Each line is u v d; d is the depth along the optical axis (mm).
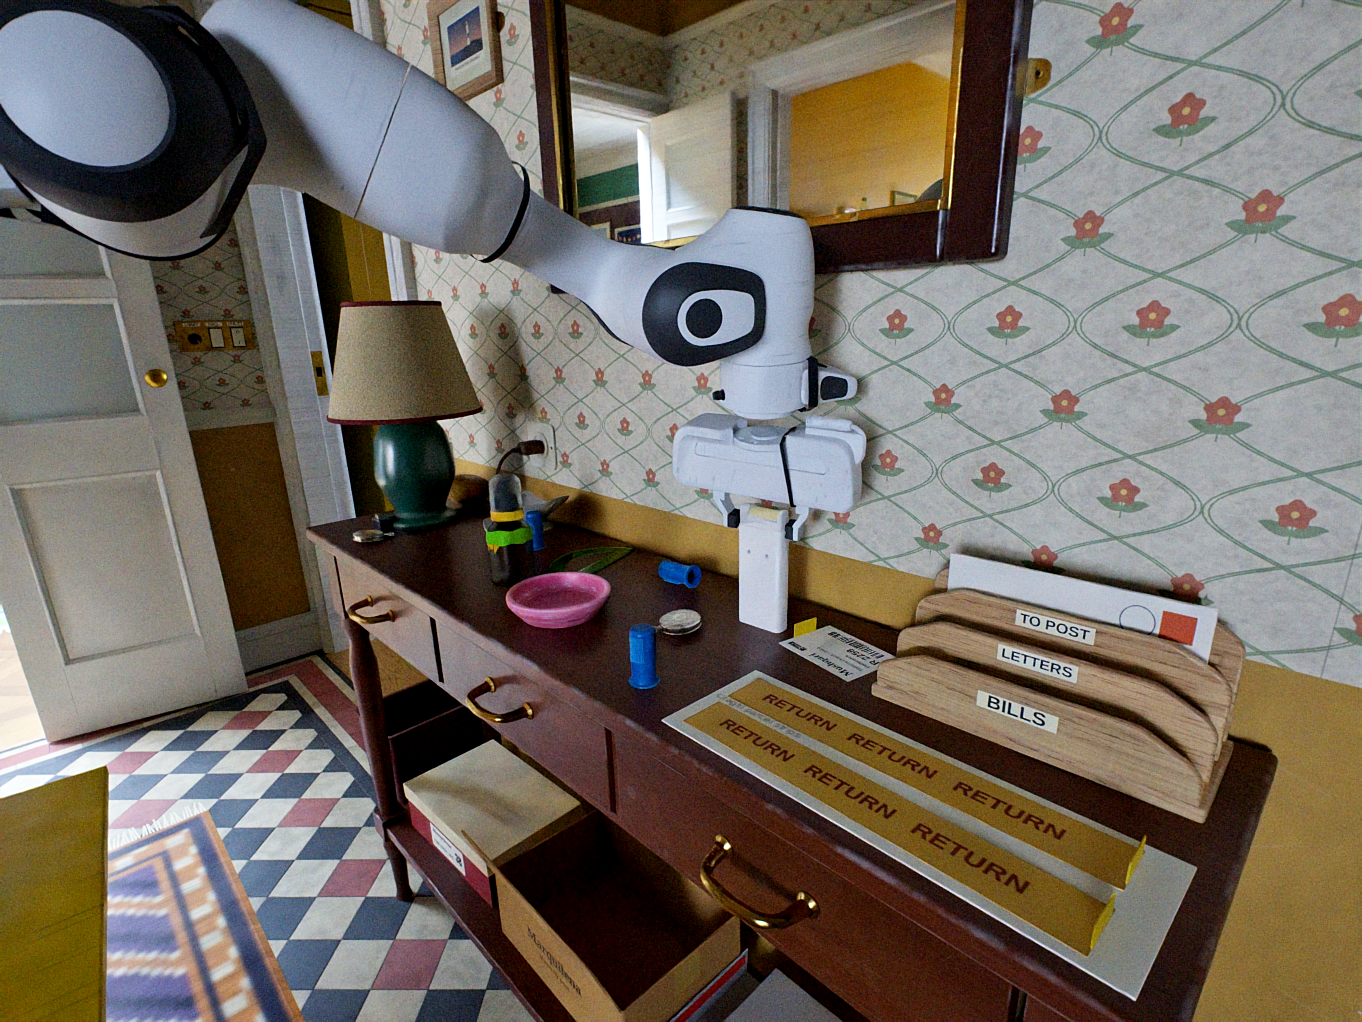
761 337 614
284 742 2019
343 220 2604
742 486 723
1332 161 454
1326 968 554
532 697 771
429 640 962
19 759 1974
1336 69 444
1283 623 525
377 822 1390
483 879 1176
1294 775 542
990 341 634
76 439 1913
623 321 621
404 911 1422
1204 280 514
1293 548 511
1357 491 480
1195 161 503
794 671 681
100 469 1956
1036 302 600
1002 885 417
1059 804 487
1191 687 509
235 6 403
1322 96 451
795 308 612
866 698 629
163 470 2035
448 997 1237
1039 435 622
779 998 953
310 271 2285
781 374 634
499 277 1204
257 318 2266
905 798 495
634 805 664
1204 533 549
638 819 665
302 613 2551
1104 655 547
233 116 385
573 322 1080
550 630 787
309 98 418
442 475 1185
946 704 580
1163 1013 341
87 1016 407
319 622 2536
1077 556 621
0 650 2669
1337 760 521
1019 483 643
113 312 1905
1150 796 483
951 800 490
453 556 1050
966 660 595
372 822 1681
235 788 1821
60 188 343
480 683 867
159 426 2006
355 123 430
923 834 459
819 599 847
